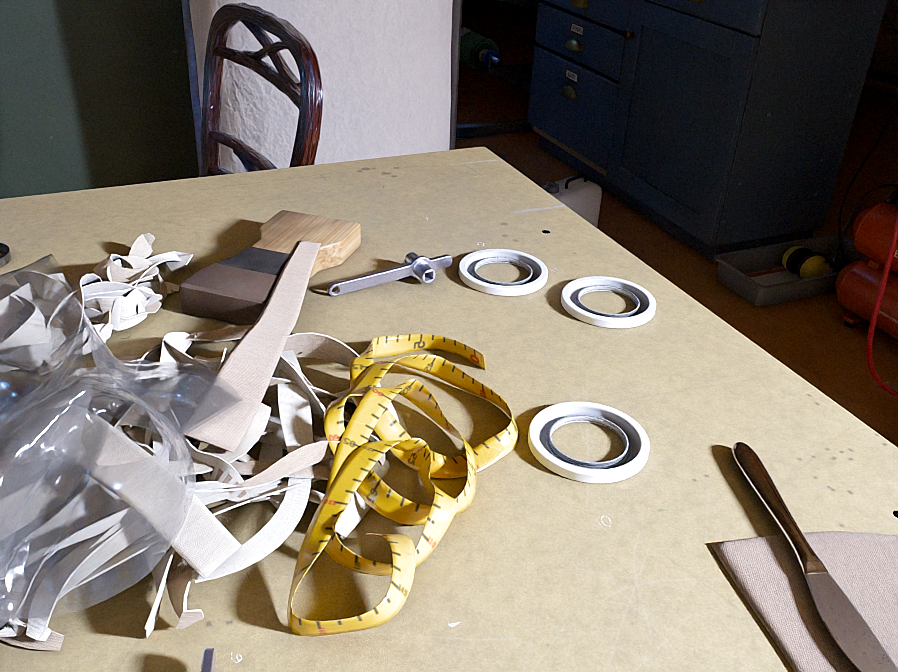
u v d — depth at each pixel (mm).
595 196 2613
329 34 1678
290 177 983
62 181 2388
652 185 2860
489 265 818
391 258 822
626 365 682
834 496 561
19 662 428
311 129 1236
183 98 2413
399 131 1834
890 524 541
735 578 494
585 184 2619
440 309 744
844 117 2615
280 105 1752
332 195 944
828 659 449
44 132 2310
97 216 871
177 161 2490
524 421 614
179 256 789
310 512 527
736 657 450
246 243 835
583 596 480
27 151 2315
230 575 482
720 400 647
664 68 2705
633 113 2886
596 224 2679
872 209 2285
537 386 652
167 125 2430
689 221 2713
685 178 2706
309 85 1220
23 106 2259
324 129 1773
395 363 633
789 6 2332
